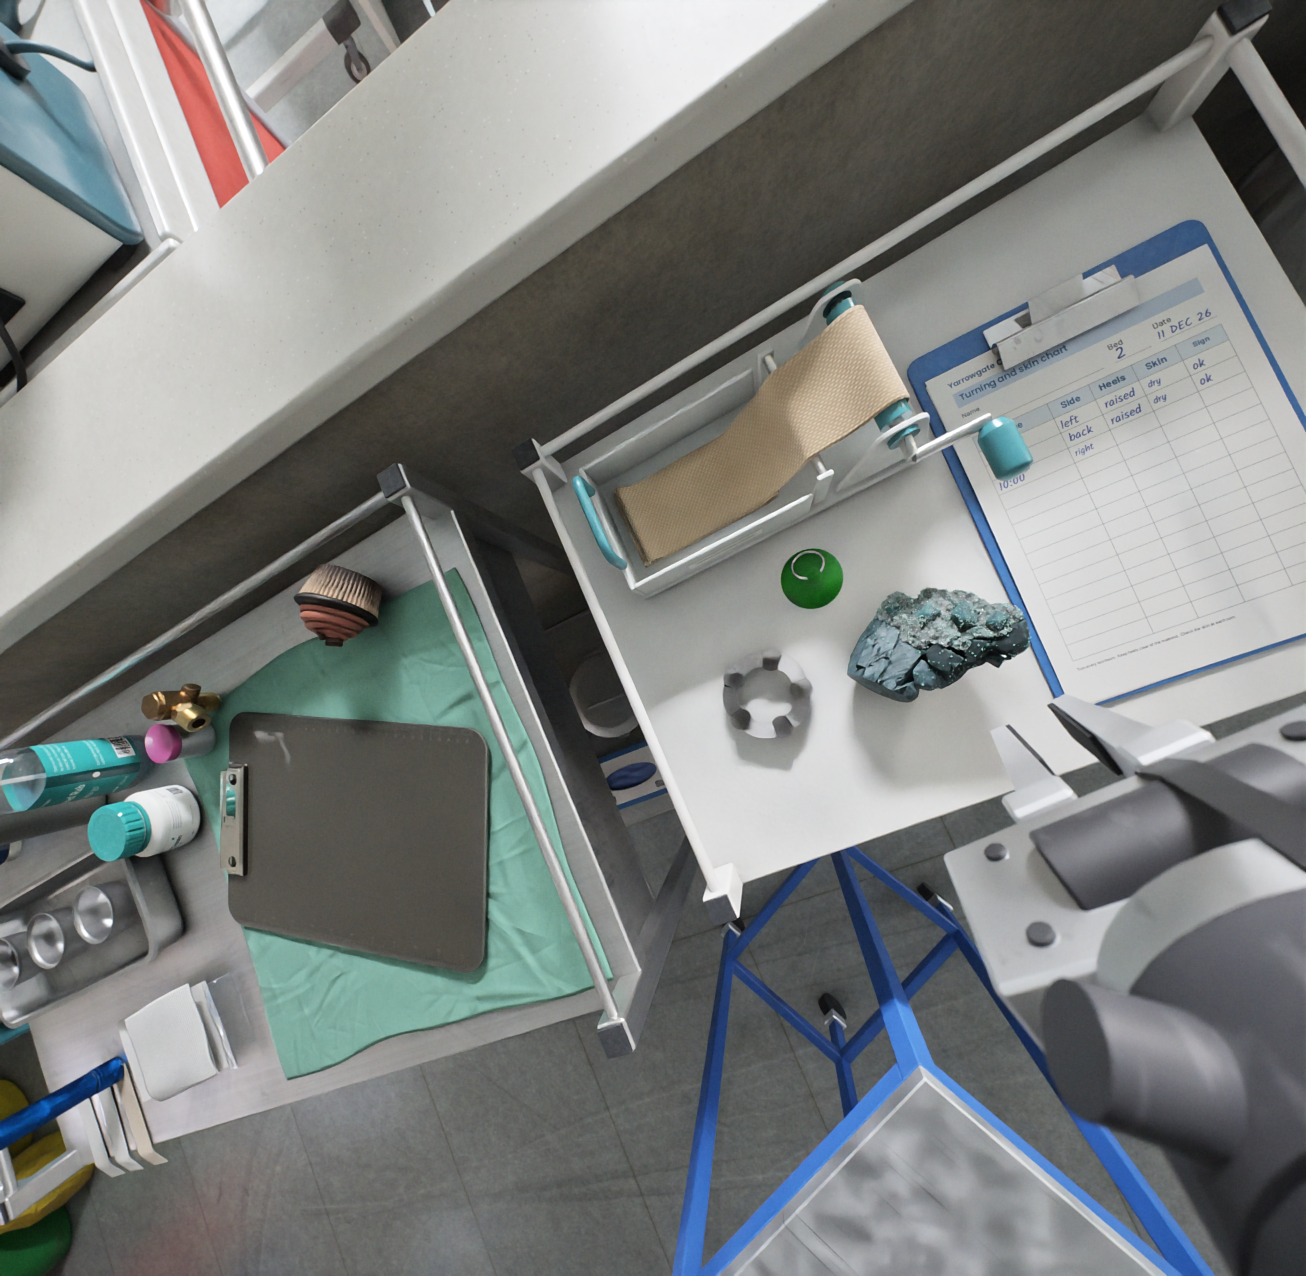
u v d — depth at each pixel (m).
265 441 0.369
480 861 0.422
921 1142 0.417
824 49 0.279
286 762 0.475
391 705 0.450
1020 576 0.378
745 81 0.277
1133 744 0.139
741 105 0.288
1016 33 0.347
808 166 0.376
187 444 0.374
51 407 0.409
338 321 0.339
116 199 0.453
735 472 0.407
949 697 0.396
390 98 0.326
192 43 0.606
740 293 0.472
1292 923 0.068
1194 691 0.358
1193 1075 0.064
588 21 0.293
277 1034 0.488
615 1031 0.343
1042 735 0.381
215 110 0.603
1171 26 0.394
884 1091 0.446
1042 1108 1.117
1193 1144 0.063
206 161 0.545
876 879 1.194
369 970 0.460
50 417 0.409
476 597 0.429
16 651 0.519
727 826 0.440
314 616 0.395
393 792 0.444
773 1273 0.448
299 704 0.476
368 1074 0.464
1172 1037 0.067
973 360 0.384
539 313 0.398
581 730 0.545
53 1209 1.785
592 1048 1.377
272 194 0.351
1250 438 0.344
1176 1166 0.073
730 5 0.273
